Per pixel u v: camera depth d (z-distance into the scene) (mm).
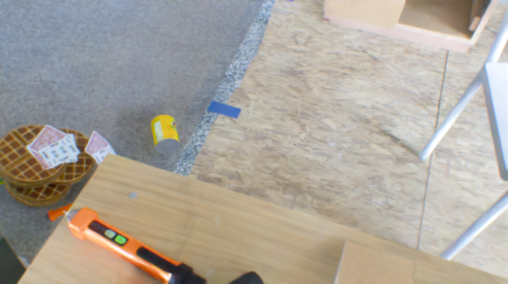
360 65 1927
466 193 1590
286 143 1675
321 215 1512
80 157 1500
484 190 1600
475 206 1562
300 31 2033
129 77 1825
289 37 2007
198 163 1607
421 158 1656
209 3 2112
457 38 1886
